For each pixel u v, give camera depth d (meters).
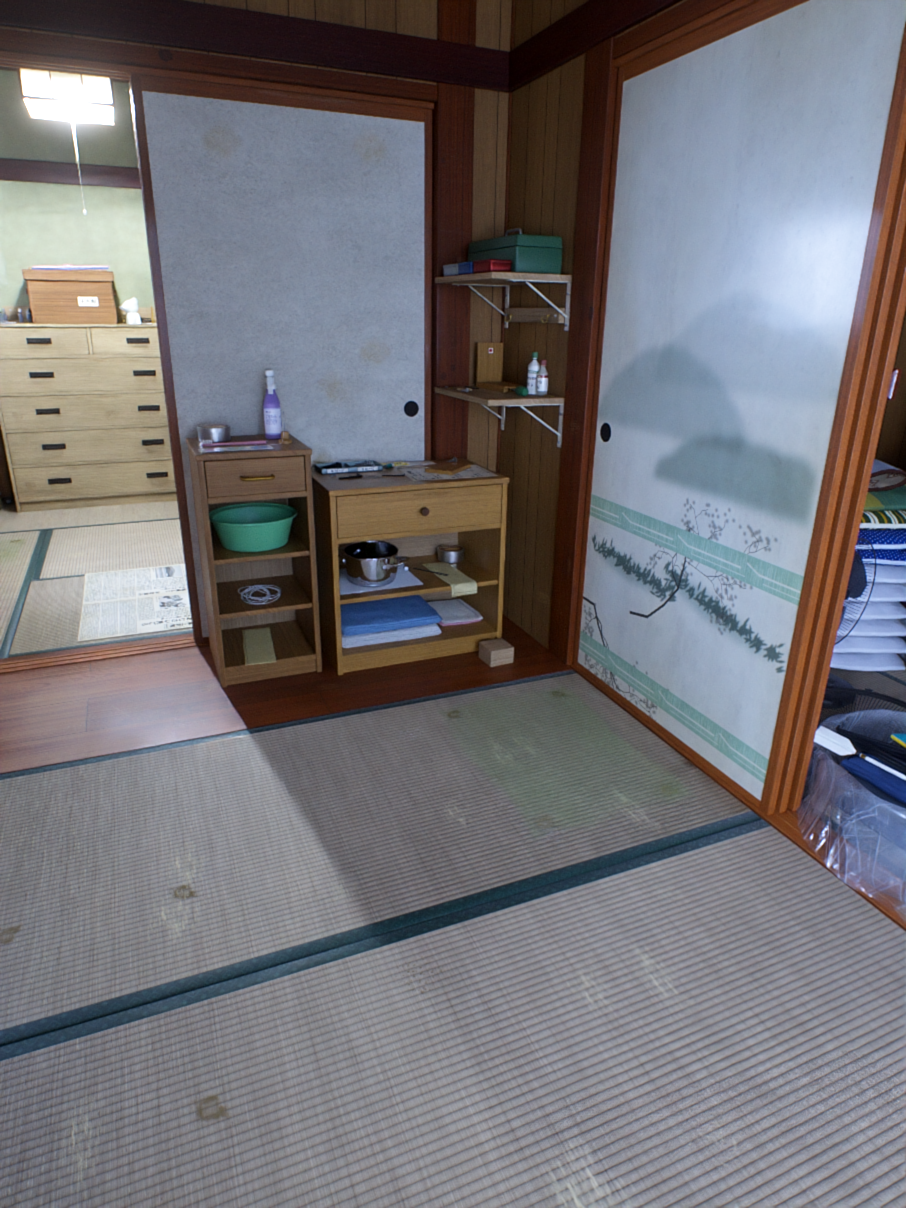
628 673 2.289
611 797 1.880
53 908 1.497
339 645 2.454
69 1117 1.105
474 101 2.411
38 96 2.973
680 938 1.453
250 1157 1.058
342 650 2.512
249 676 2.429
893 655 2.585
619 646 2.316
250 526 2.274
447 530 2.469
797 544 1.629
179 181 2.204
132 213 4.499
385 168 2.412
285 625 2.705
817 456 1.551
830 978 1.366
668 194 1.857
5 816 1.766
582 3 2.043
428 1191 1.021
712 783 1.943
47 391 4.259
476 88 2.406
